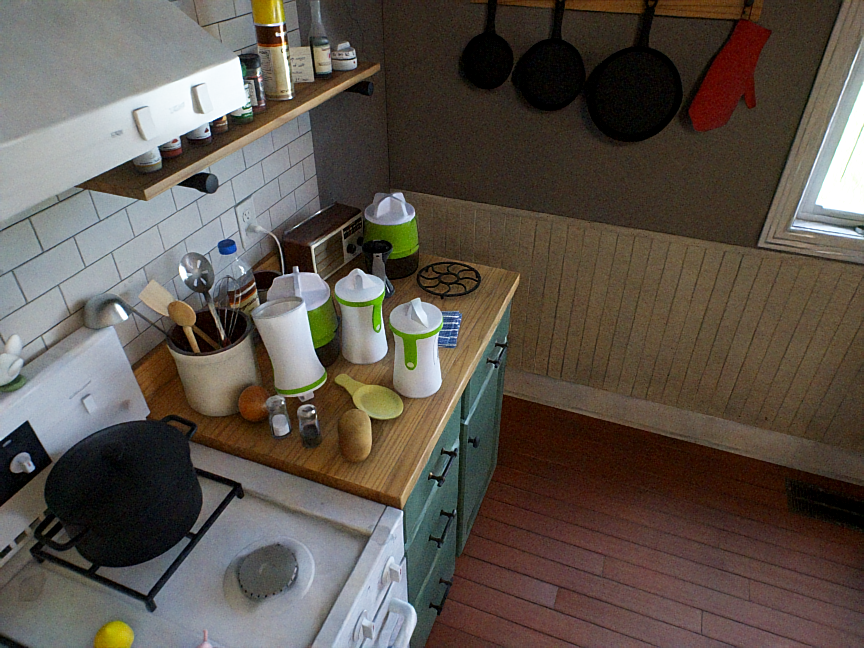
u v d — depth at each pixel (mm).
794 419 2269
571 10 1788
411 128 2178
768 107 1744
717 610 1905
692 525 2153
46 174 536
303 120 1699
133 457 1008
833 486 2290
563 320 2395
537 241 2246
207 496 1171
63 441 1081
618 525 2153
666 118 1797
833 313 2000
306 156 1752
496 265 2367
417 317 1244
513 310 2455
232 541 1092
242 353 1241
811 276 1961
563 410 2612
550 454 2414
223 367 1221
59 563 1017
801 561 2041
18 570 1035
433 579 1601
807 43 1630
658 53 1713
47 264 1060
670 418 2453
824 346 2073
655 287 2177
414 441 1236
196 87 672
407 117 2160
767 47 1666
